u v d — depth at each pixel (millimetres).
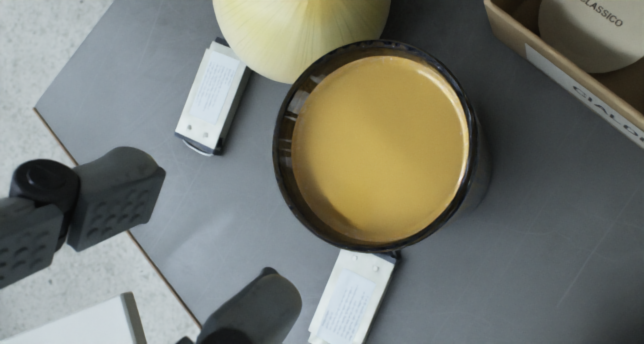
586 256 277
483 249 294
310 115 220
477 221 296
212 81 345
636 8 263
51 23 1599
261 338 116
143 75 375
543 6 281
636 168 272
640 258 269
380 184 209
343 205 214
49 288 1552
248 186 343
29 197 116
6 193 1625
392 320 309
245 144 346
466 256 297
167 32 370
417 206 204
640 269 269
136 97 376
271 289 124
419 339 303
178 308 1407
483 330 292
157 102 370
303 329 326
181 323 1402
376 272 303
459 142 200
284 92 338
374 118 211
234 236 345
